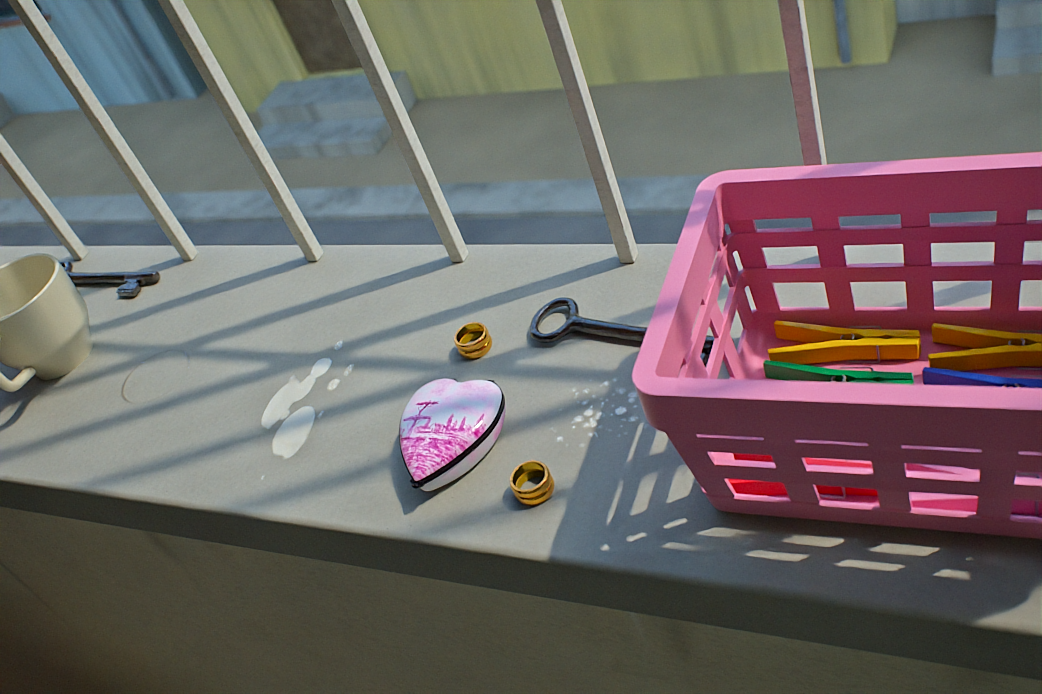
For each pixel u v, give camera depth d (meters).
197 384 0.713
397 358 0.667
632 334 0.605
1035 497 0.420
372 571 0.723
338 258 0.771
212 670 1.019
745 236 0.546
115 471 0.673
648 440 0.554
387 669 0.849
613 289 0.651
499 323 0.661
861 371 0.522
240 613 0.876
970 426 0.390
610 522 0.523
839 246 0.530
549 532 0.531
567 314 0.647
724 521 0.503
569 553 0.517
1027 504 0.448
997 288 0.514
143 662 1.084
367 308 0.715
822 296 0.591
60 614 1.065
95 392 0.743
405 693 0.875
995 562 0.446
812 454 0.441
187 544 0.808
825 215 0.519
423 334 0.676
